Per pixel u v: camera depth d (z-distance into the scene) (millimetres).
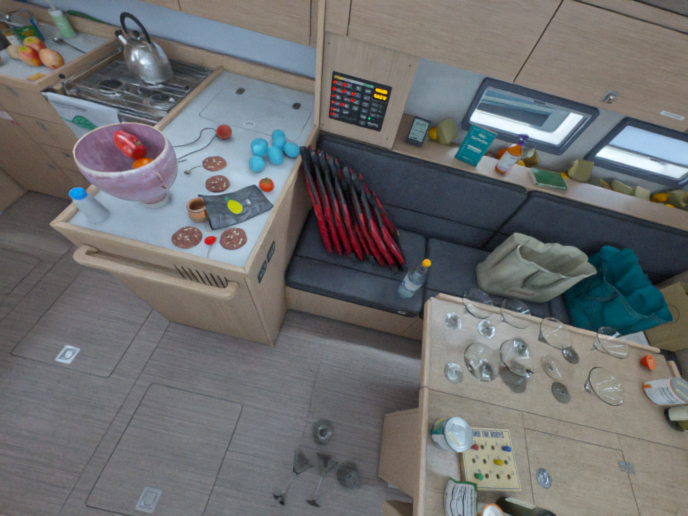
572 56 924
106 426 1307
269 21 1192
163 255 855
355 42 1026
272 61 1488
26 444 1227
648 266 1575
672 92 949
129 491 1202
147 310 1616
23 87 1171
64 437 1261
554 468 879
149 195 826
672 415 1005
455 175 1358
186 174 1049
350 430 1460
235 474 1290
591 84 977
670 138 1415
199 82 1371
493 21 891
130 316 1584
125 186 759
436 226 1630
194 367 1499
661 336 1479
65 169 1614
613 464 913
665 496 886
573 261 1422
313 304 1607
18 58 1242
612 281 1510
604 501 852
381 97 1167
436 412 912
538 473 863
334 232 1257
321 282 1395
